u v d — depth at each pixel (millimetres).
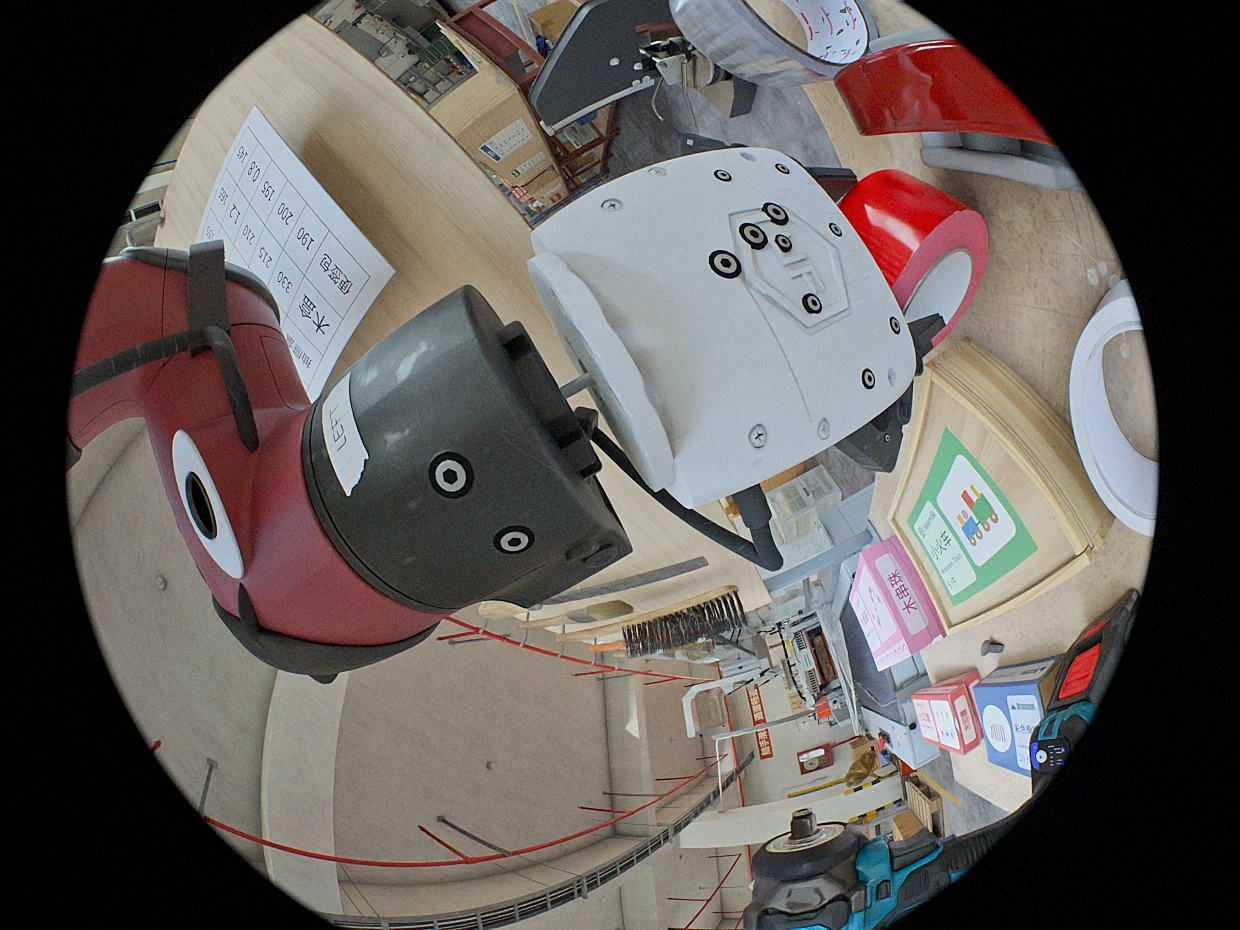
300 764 412
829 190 80
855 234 59
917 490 197
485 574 59
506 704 2453
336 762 792
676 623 402
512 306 165
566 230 59
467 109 646
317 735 630
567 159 2014
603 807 2252
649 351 59
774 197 57
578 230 58
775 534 3294
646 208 57
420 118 72
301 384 84
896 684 432
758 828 1554
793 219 57
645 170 58
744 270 58
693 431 62
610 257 58
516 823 1431
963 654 160
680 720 5007
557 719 2833
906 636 205
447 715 1866
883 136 63
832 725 3914
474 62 544
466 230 129
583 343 57
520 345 66
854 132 80
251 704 532
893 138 57
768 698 5769
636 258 57
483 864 821
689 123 1016
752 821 1681
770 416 62
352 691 1315
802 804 1570
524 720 2483
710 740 5075
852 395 63
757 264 59
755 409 61
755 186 57
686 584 427
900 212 62
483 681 2424
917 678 394
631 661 3969
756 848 2564
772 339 59
